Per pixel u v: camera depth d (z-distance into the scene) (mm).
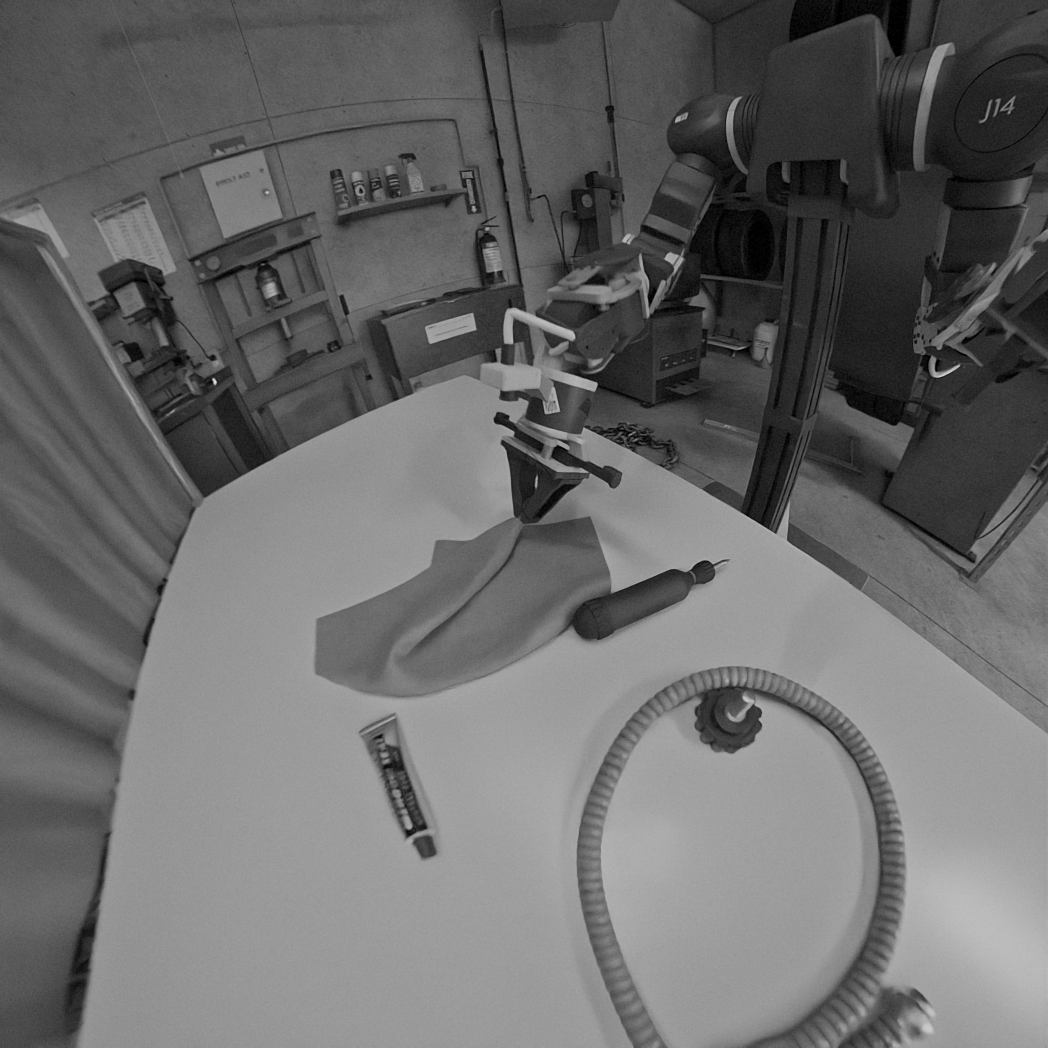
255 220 1073
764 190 245
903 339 686
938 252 181
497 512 442
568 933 139
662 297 365
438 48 972
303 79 816
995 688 606
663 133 1854
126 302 775
